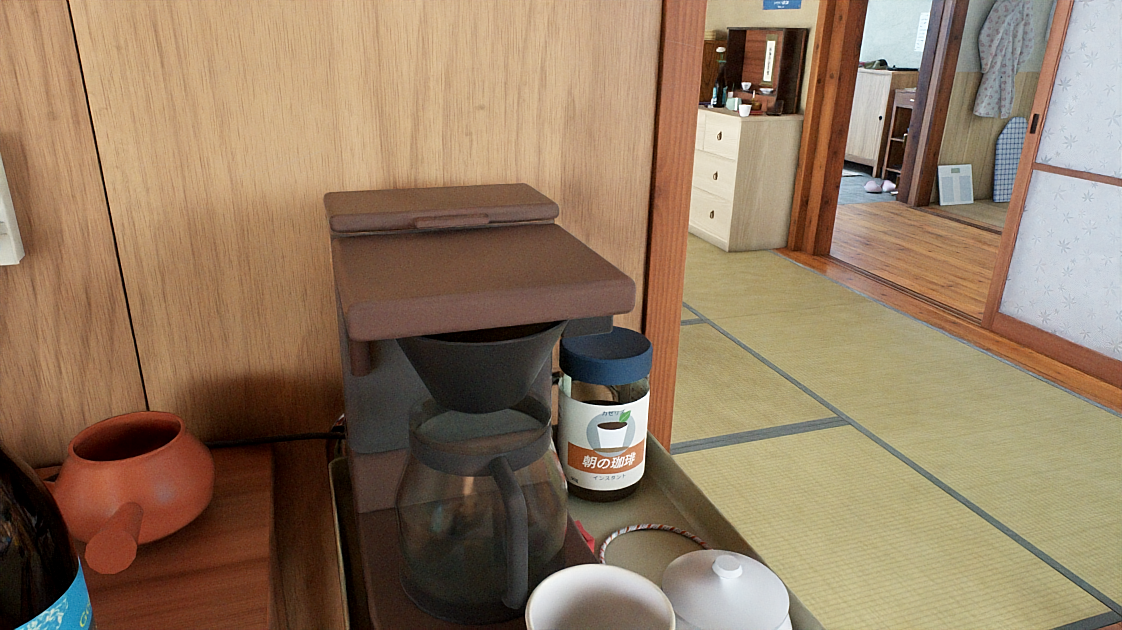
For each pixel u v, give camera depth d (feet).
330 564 2.446
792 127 13.153
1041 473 6.927
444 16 1.982
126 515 1.504
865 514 6.292
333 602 2.500
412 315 1.273
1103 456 7.226
